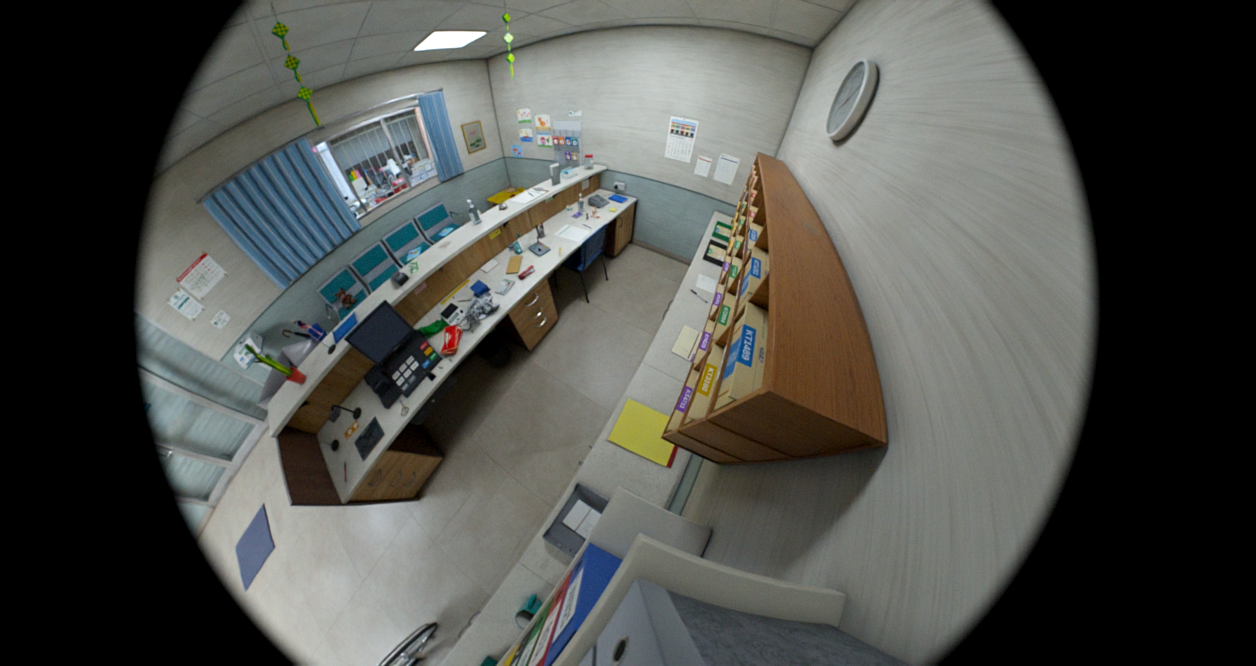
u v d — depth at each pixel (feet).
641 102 5.824
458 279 5.055
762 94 4.028
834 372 0.662
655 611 0.234
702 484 1.844
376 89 3.565
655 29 3.851
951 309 0.352
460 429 4.889
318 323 4.816
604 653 0.180
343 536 2.003
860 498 0.435
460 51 4.424
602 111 6.605
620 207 8.069
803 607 0.229
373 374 2.992
